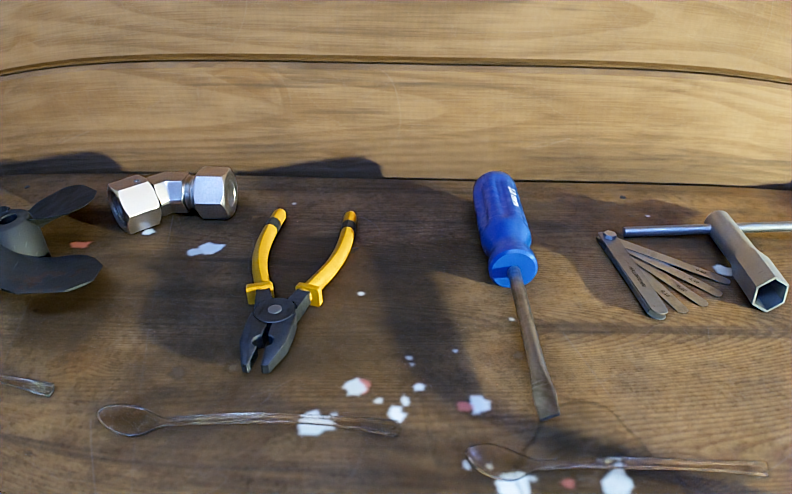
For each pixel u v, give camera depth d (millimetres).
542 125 516
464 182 529
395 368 325
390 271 406
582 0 460
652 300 372
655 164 533
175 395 306
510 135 522
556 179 543
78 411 294
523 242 394
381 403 303
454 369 325
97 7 468
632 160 531
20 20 468
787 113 500
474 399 306
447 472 268
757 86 489
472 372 323
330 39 481
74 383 310
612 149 526
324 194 505
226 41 484
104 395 304
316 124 521
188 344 340
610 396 309
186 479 262
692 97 498
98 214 471
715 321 363
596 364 330
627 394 311
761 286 389
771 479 258
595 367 328
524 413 299
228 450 277
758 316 367
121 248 427
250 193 505
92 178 528
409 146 529
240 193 505
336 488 261
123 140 533
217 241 437
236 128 525
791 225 432
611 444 282
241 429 288
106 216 468
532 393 298
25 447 268
